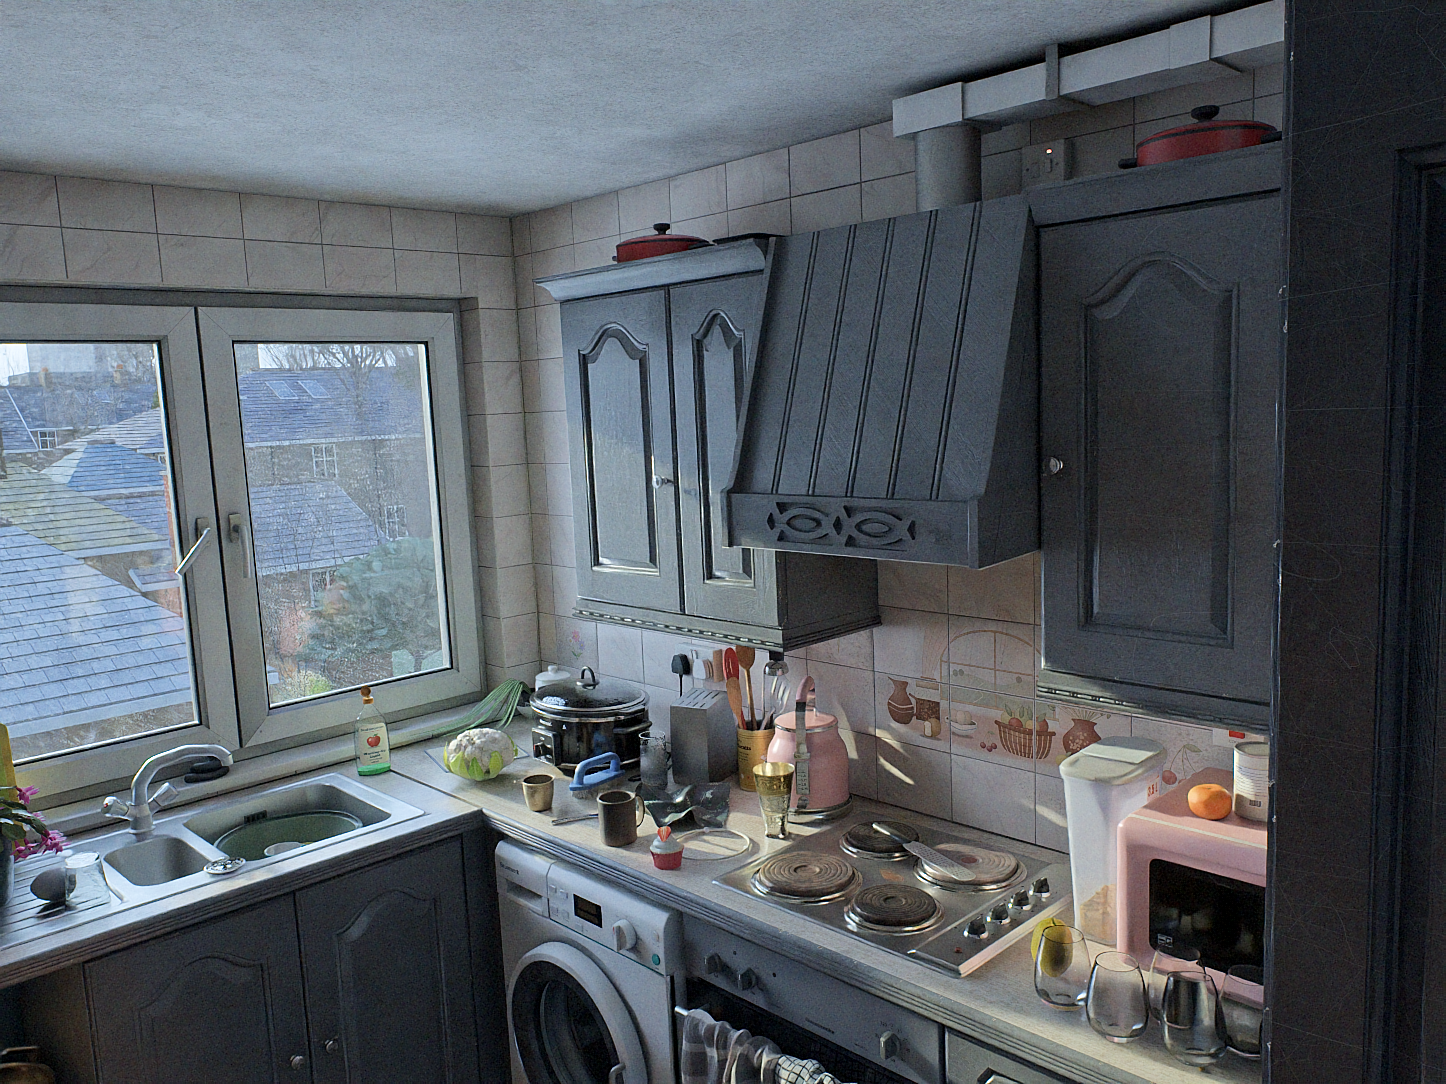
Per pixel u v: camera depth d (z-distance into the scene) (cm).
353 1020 249.1
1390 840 74.3
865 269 203.1
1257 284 156.8
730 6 162.1
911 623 246.8
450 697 338.8
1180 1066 154.8
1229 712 167.0
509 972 264.9
